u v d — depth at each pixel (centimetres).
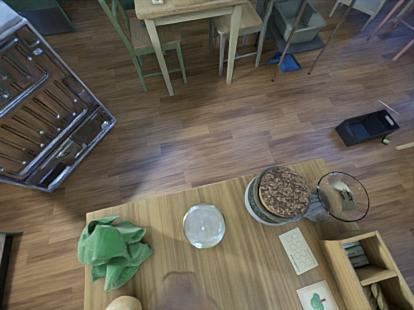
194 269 40.0
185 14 113.2
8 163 103.0
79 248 36.4
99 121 148.0
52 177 131.9
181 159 148.8
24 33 85.5
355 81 178.2
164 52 192.8
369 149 150.0
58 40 207.1
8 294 114.9
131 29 143.8
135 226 43.5
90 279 39.5
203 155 149.9
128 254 38.3
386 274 33.3
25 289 115.8
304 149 150.8
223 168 145.3
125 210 45.0
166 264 40.4
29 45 89.0
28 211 134.4
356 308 34.2
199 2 107.1
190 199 45.8
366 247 38.8
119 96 174.8
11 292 115.3
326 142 153.0
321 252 40.9
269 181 33.0
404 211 131.0
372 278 33.1
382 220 128.8
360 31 206.3
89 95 128.1
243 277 39.3
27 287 116.2
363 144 151.9
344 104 167.8
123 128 160.9
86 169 146.5
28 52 88.3
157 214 44.5
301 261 40.2
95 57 195.7
